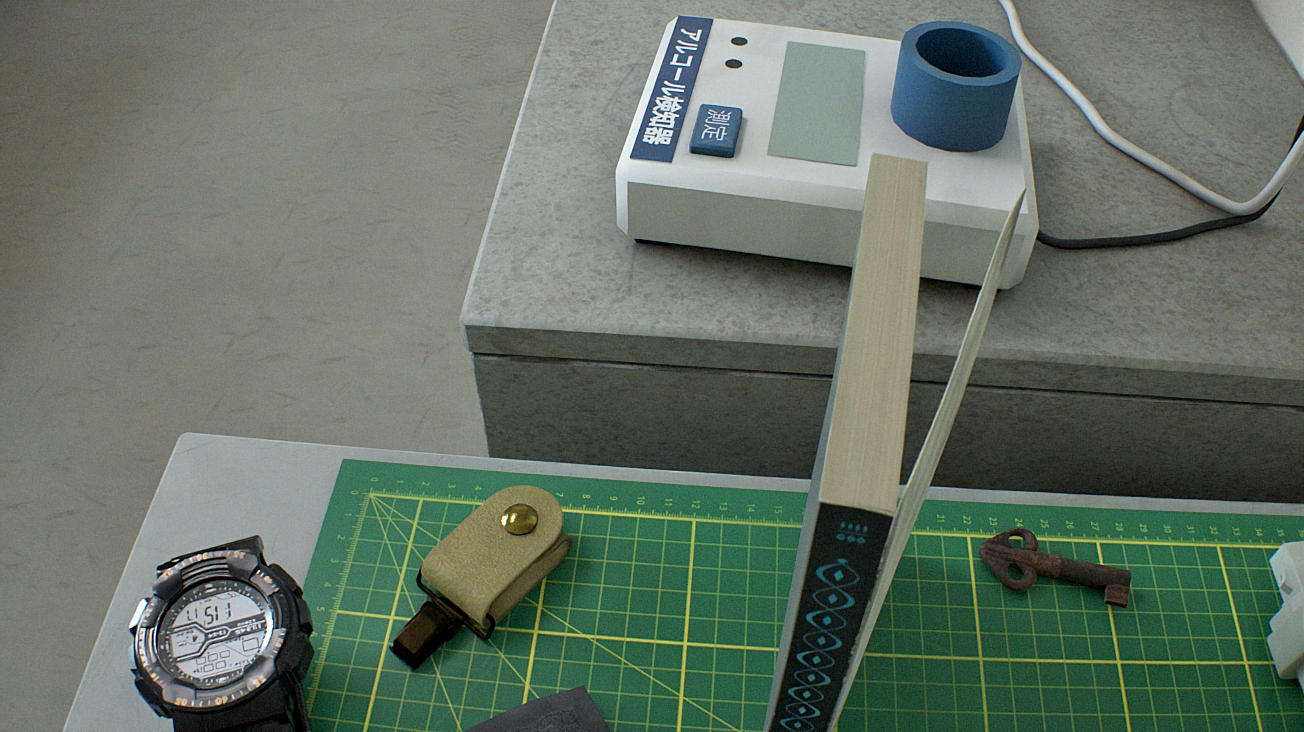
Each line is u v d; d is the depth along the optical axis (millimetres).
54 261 1767
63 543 1379
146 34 2283
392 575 374
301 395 1562
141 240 1799
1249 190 498
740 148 435
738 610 366
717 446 480
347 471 404
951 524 389
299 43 2226
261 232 1808
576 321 433
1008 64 423
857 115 451
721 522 390
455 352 1620
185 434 418
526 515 369
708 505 395
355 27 2264
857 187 419
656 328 431
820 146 436
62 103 2106
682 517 392
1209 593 366
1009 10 597
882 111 455
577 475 407
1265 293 447
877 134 443
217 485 402
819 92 463
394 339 1638
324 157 1948
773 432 470
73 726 332
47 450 1487
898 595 369
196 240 1797
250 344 1631
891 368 217
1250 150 521
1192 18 614
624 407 465
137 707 339
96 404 1548
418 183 1892
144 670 276
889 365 218
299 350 1623
